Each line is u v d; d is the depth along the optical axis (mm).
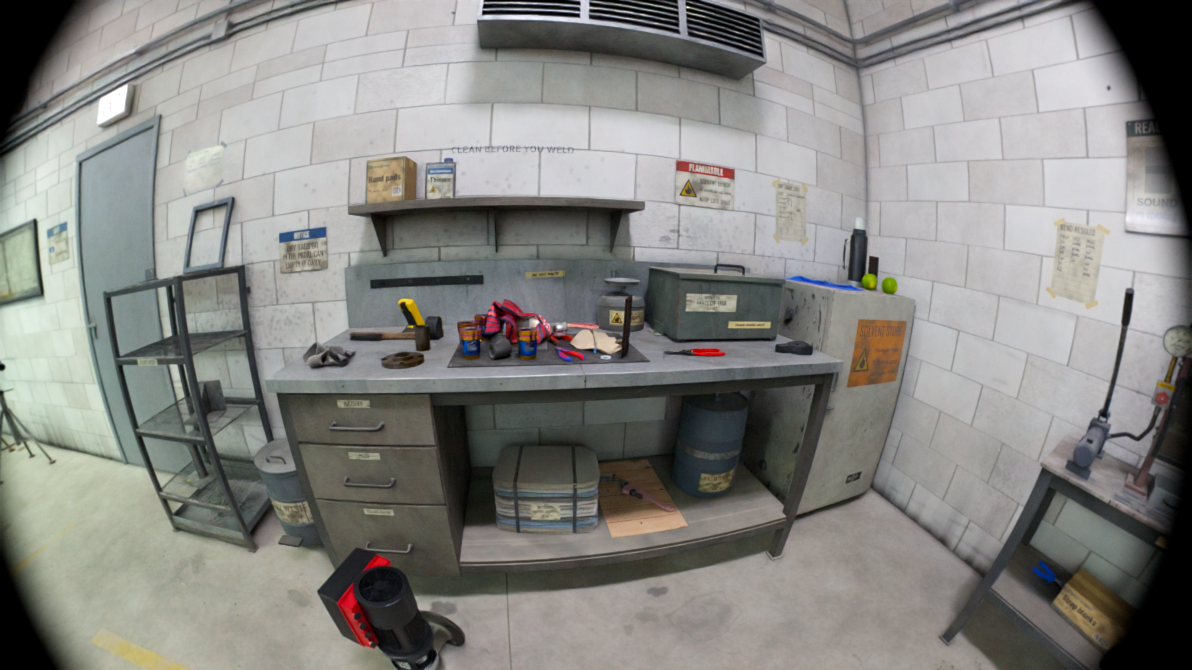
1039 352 806
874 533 1423
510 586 1302
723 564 1405
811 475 1526
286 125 1201
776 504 1431
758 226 1702
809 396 1455
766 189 1660
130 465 1345
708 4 1173
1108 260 464
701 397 1574
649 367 1053
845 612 1029
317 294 1438
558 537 1292
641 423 1858
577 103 1428
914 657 719
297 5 1007
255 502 1405
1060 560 554
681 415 1565
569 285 1591
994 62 701
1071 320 647
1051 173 630
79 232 917
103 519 855
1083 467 417
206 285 1291
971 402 1169
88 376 1140
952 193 1178
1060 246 660
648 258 1655
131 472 1290
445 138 1378
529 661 974
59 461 1004
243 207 1252
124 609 548
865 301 1340
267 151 1212
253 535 1257
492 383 957
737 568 1373
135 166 979
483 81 1336
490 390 960
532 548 1229
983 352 1108
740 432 1470
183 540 1035
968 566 1005
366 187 1219
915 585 1036
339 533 1013
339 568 759
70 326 1023
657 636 1078
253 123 1150
